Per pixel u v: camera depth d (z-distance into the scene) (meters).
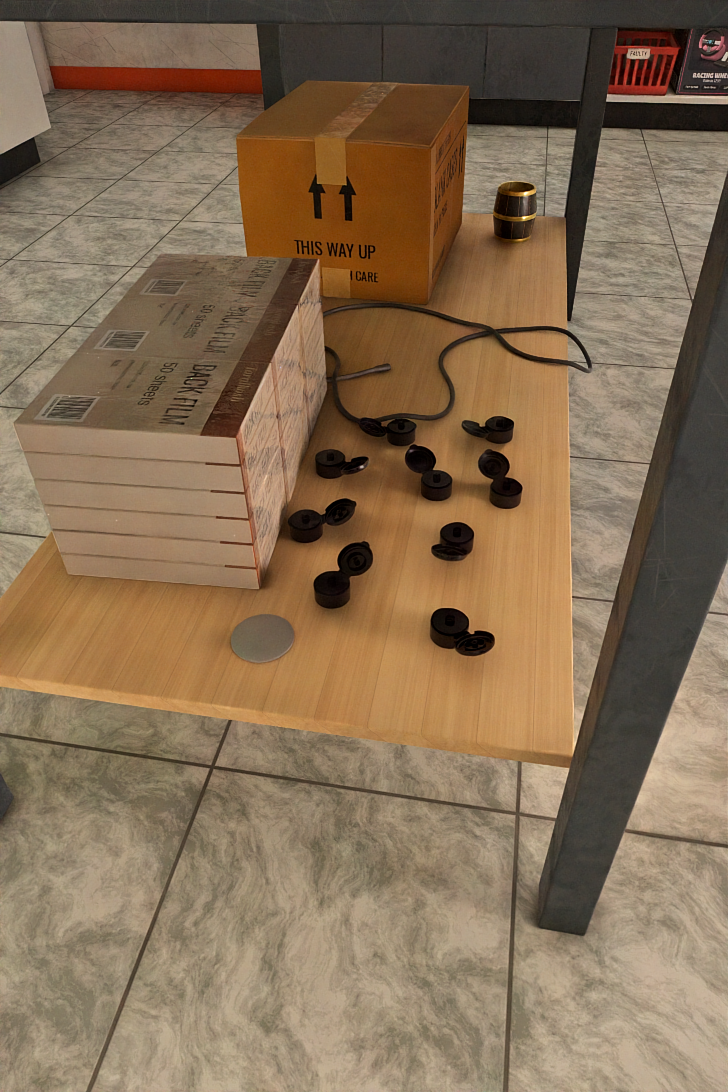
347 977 0.705
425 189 1.144
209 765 0.873
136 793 0.848
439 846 0.797
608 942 0.724
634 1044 0.661
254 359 0.756
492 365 1.106
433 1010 0.683
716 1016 0.676
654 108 2.834
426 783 0.852
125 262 1.985
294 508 0.867
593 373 1.523
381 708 0.661
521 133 2.861
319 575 0.757
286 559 0.804
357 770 0.865
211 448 0.665
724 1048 0.658
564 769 0.862
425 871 0.777
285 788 0.849
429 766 0.867
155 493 0.706
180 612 0.749
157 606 0.756
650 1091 0.636
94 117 3.140
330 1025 0.676
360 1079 0.645
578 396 1.458
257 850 0.797
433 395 1.046
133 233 2.141
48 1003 0.692
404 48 2.800
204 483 0.691
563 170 2.515
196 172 2.558
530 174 2.488
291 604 0.755
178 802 0.839
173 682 0.685
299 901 0.757
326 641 0.719
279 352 0.779
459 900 0.755
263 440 0.742
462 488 0.890
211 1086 0.643
